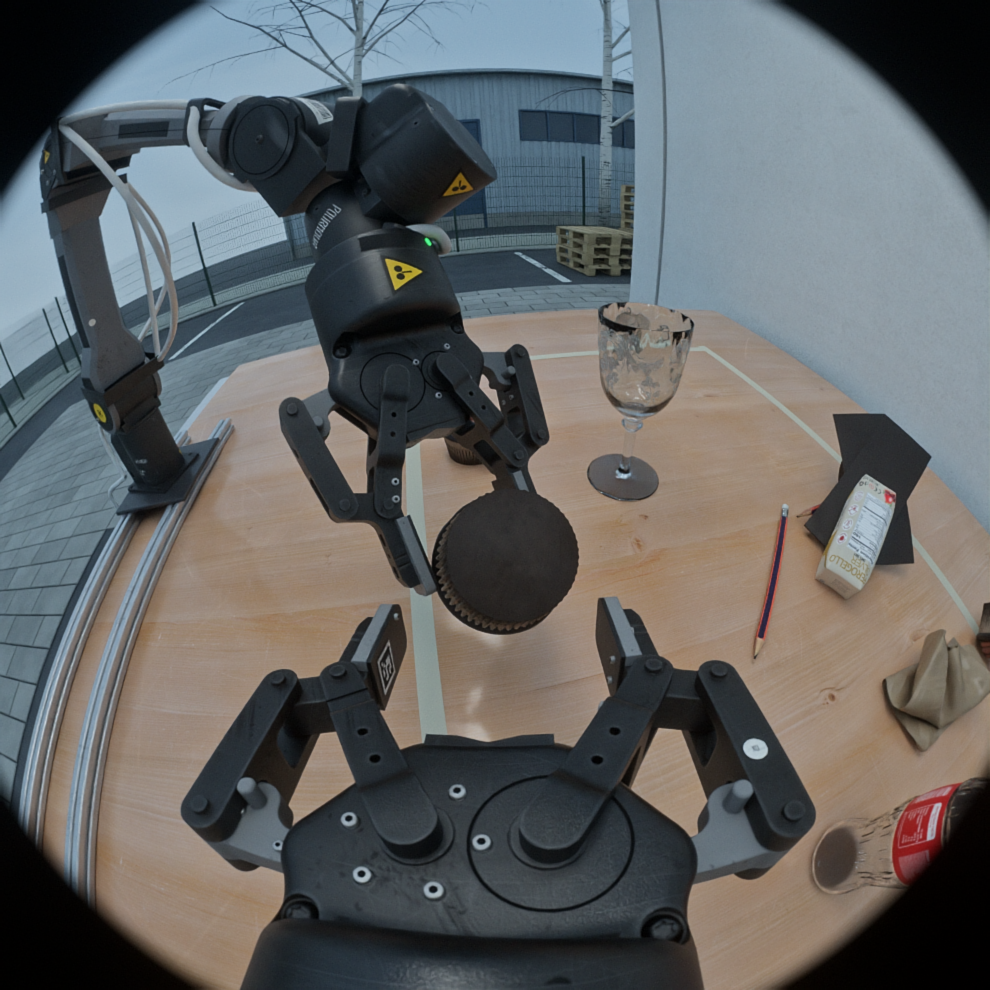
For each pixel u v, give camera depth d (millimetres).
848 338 516
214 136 131
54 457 2448
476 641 271
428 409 187
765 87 405
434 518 365
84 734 169
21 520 1731
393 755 73
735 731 73
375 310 159
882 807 122
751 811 55
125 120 114
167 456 389
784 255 607
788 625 248
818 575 267
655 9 493
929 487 338
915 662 190
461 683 247
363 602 300
